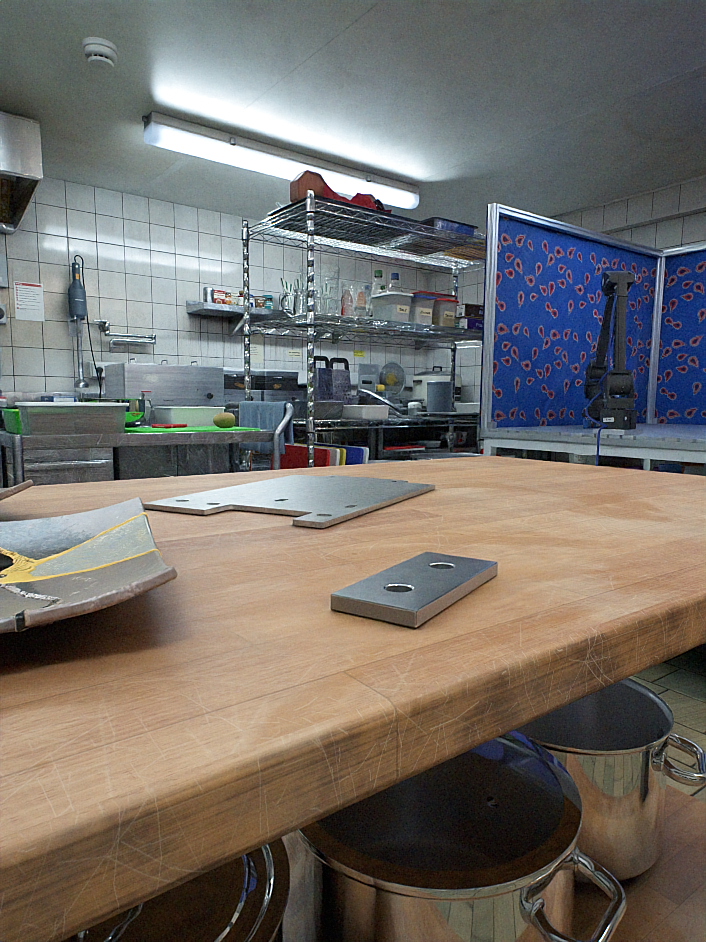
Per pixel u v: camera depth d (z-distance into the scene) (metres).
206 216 4.210
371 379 4.566
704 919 0.689
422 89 2.575
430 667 0.236
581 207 4.111
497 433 2.504
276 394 4.132
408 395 5.419
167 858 0.163
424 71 2.436
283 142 3.109
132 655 0.245
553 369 2.829
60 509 0.564
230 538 0.451
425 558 0.363
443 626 0.278
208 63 2.395
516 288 2.624
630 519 0.538
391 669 0.234
